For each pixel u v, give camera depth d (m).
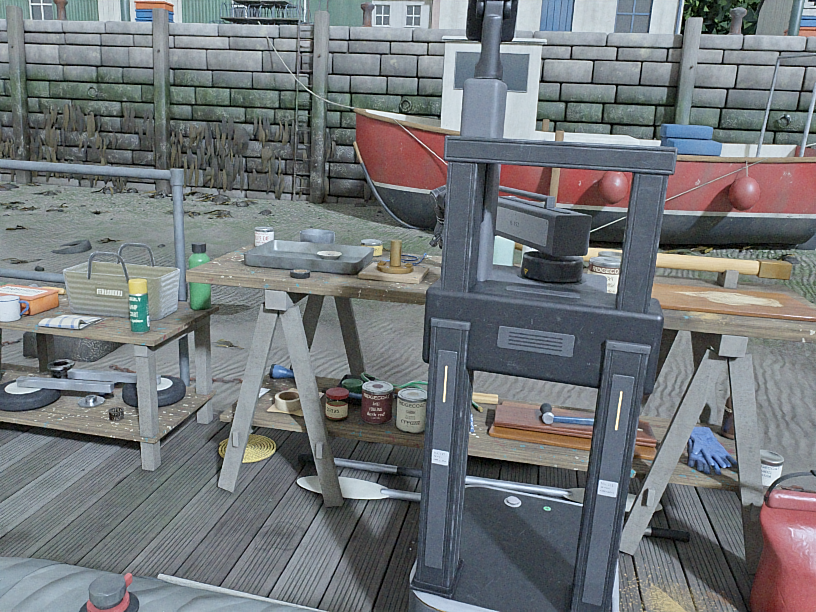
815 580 1.724
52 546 2.029
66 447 2.629
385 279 2.141
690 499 2.473
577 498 2.404
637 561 2.094
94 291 2.549
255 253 2.358
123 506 2.253
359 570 1.988
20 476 2.406
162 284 2.535
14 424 2.797
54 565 1.007
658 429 2.410
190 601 0.927
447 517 1.481
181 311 2.691
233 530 2.151
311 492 2.393
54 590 0.928
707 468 2.120
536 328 1.332
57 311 2.617
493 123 1.376
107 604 0.868
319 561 2.020
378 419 2.332
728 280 2.285
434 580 1.529
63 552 2.004
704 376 1.934
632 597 1.931
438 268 2.379
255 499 2.333
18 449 2.595
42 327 2.411
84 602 0.908
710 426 2.457
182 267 2.846
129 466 2.509
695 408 1.962
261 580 1.924
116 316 2.571
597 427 1.333
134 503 2.274
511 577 1.597
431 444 1.450
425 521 1.499
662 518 2.338
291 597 1.862
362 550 2.082
